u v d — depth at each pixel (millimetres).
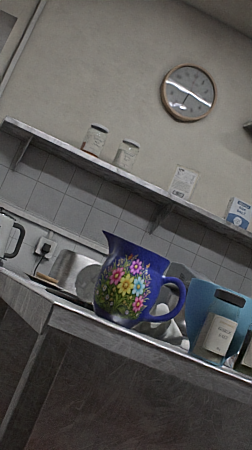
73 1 3433
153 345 884
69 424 2845
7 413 887
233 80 3667
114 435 2920
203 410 3029
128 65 3510
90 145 3251
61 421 2836
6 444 863
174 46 3577
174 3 3578
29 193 3369
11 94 3351
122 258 1052
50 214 3397
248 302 1065
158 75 3553
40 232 3383
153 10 3547
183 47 3591
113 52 3489
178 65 3535
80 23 3443
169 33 3570
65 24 3422
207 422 3034
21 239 3064
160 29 3557
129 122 3511
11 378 2782
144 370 2956
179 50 3585
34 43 3380
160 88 3556
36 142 3263
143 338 880
